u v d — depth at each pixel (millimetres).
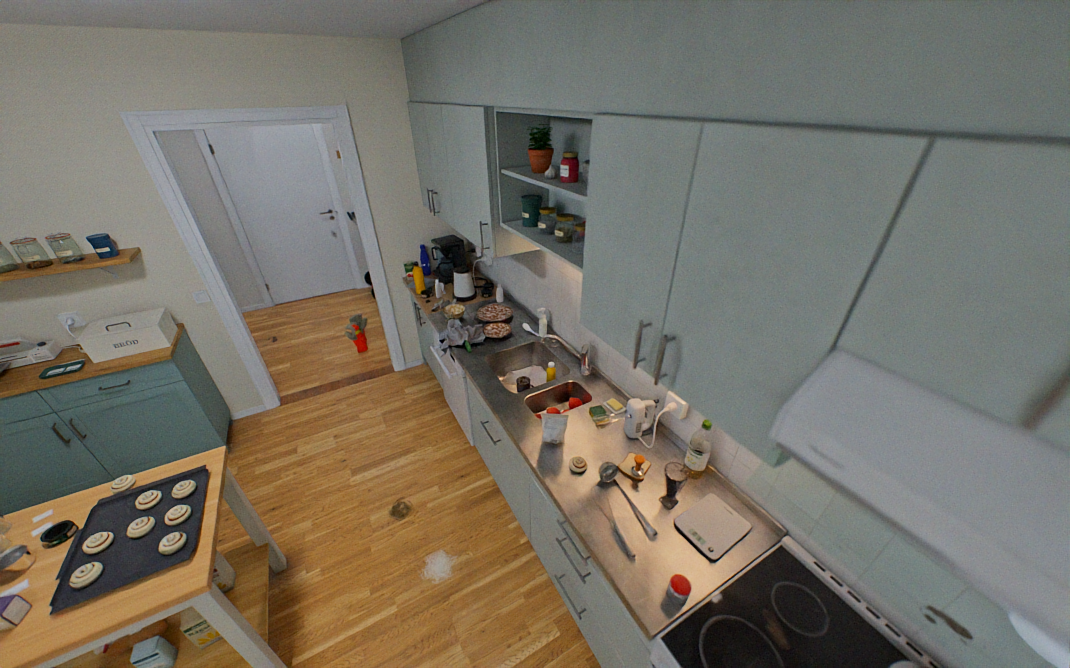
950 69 536
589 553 1354
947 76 540
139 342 2357
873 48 598
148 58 2089
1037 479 530
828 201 684
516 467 1982
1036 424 511
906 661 972
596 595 1503
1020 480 538
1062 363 505
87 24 1885
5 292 2236
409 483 2640
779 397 865
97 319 2485
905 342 643
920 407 633
